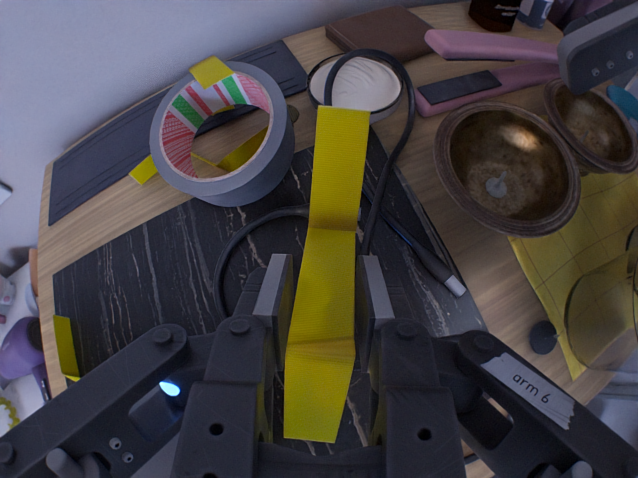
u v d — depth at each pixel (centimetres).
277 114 18.6
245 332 6.8
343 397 9.9
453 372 6.2
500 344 6.2
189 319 20.7
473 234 21.1
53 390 19.5
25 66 19.6
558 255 19.5
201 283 21.6
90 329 21.1
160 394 7.0
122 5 21.1
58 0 16.3
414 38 27.0
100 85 27.9
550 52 21.4
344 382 9.6
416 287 20.0
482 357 5.9
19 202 33.9
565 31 5.5
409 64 27.9
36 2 14.8
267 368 7.2
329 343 9.0
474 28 30.0
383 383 5.5
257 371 5.8
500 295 19.3
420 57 28.2
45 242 25.2
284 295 9.0
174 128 20.5
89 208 25.8
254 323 7.2
